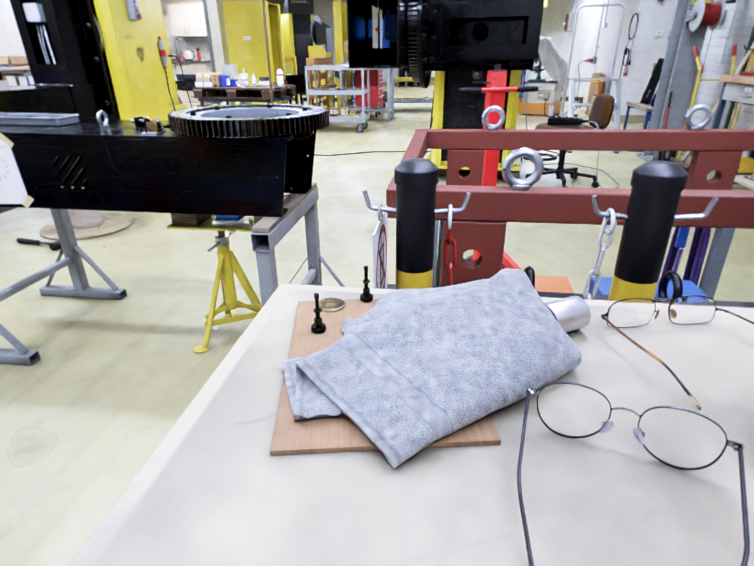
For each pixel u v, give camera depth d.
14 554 1.207
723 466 0.369
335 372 0.429
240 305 2.070
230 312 2.227
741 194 0.869
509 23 3.930
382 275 0.814
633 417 0.418
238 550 0.310
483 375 0.411
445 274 1.001
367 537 0.317
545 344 0.440
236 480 0.360
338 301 0.599
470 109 4.355
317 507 0.338
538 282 1.575
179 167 1.621
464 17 3.715
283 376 0.474
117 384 1.807
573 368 0.461
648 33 7.429
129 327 2.181
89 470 1.438
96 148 1.634
